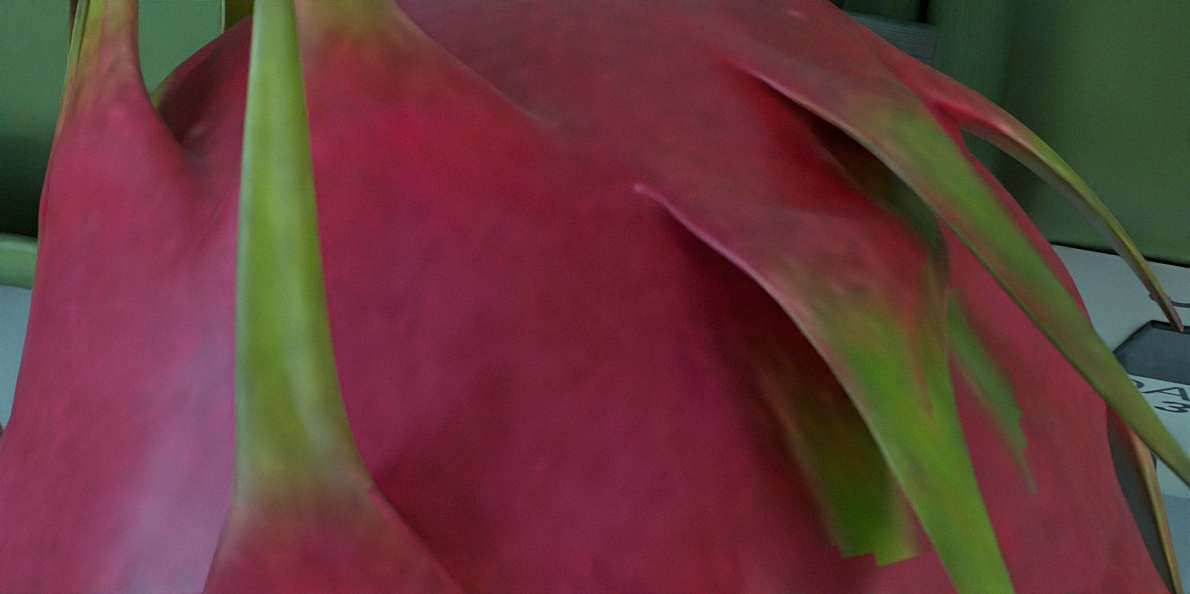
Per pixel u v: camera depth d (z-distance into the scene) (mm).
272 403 92
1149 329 191
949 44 235
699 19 112
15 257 280
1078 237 169
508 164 101
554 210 101
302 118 90
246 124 89
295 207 91
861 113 106
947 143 107
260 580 95
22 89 315
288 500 93
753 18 114
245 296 91
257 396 92
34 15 318
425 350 99
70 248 114
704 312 100
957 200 104
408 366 99
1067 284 123
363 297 100
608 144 103
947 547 90
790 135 108
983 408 107
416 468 98
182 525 101
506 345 98
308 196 91
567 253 100
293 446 92
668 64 108
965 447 98
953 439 96
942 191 104
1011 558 104
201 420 102
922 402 95
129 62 112
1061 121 166
